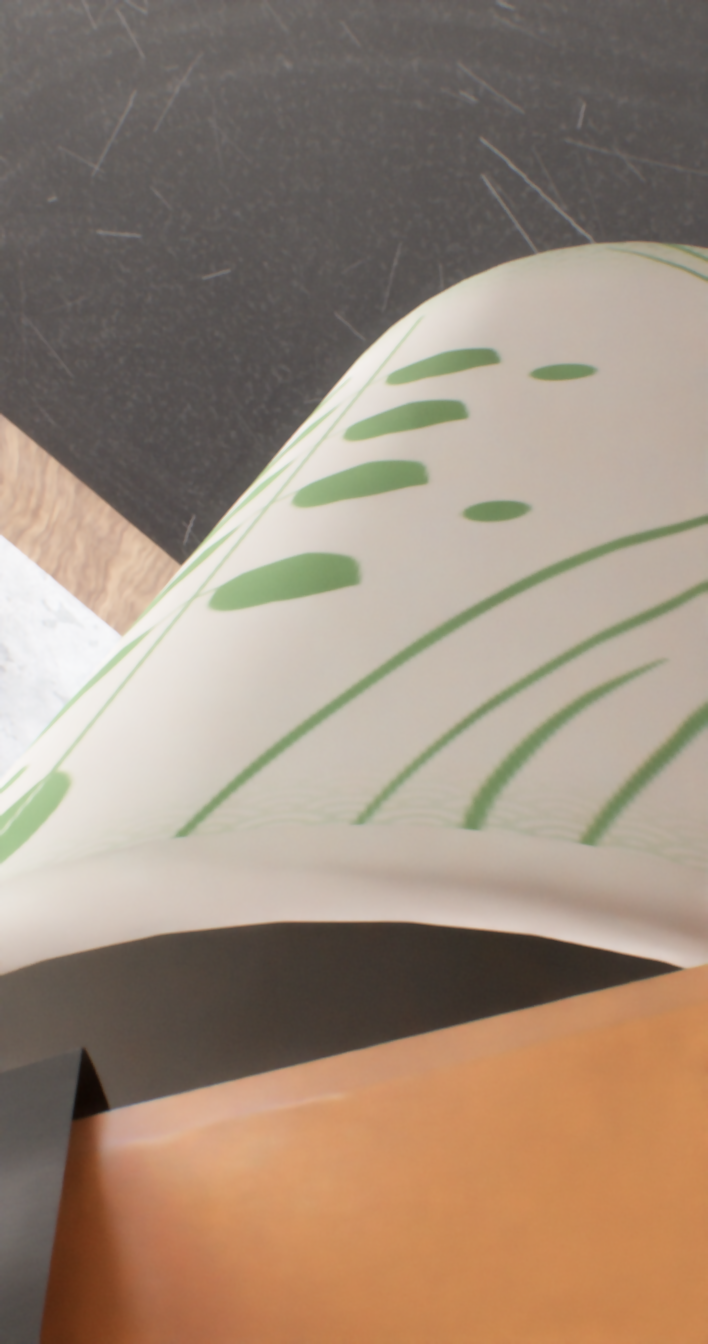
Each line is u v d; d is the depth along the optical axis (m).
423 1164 0.075
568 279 0.197
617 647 0.130
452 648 0.130
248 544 0.159
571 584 0.138
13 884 0.109
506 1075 0.079
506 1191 0.072
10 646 1.975
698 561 0.143
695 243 0.373
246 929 0.204
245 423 0.434
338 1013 0.207
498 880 0.104
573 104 0.370
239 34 0.392
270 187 0.405
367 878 0.104
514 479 0.154
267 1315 0.070
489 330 0.188
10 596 1.943
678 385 0.172
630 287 0.193
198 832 0.114
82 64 0.410
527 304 0.192
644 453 0.158
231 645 0.138
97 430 0.452
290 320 0.417
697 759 0.120
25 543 0.506
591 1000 0.084
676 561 0.142
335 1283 0.070
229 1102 0.083
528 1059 0.079
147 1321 0.071
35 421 0.458
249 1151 0.079
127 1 0.399
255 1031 0.199
